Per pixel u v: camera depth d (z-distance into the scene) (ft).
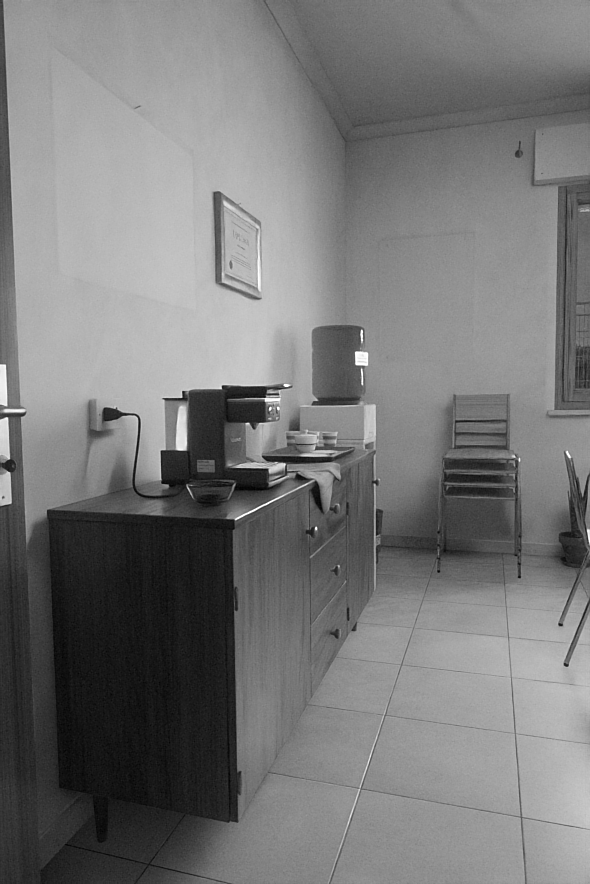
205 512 4.337
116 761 4.527
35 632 4.544
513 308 13.101
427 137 13.370
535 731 6.372
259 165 8.808
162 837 4.906
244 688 4.360
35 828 3.840
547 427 13.067
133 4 5.698
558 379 12.945
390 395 13.992
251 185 8.524
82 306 5.030
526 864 4.579
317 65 11.008
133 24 5.701
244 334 8.334
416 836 4.882
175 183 6.483
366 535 8.629
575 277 12.722
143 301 5.910
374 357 14.038
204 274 7.158
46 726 4.667
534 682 7.449
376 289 13.918
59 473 4.781
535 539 13.294
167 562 4.287
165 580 4.302
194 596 4.244
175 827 5.018
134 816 5.155
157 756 4.421
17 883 3.693
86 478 5.101
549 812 5.142
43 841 4.594
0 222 3.518
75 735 4.619
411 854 4.692
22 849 3.731
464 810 5.180
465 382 13.493
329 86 11.768
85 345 5.072
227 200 7.548
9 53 4.246
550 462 13.098
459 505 13.713
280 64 9.632
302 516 5.670
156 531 4.296
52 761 4.735
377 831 4.943
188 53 6.732
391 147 13.606
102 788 4.581
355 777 5.644
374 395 14.099
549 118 12.646
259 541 4.616
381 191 13.736
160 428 6.237
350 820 5.075
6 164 3.559
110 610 4.452
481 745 6.131
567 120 12.552
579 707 6.846
